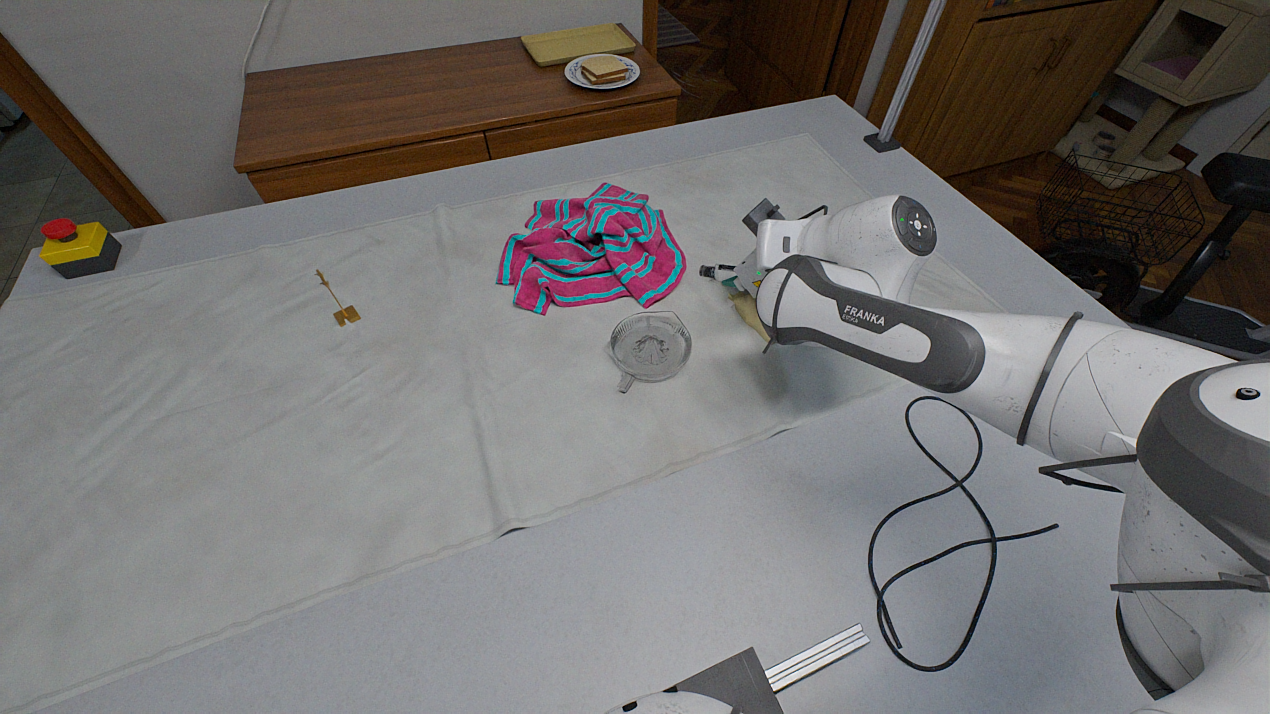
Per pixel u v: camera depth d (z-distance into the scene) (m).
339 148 1.102
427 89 1.266
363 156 1.124
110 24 1.157
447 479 0.666
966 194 2.271
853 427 0.729
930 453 0.706
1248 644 0.208
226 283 0.871
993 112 2.021
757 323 0.824
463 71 1.329
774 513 0.649
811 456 0.699
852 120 1.262
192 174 1.431
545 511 0.643
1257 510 0.206
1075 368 0.362
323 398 0.736
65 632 0.549
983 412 0.414
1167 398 0.252
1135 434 0.327
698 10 3.518
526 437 0.706
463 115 1.193
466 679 0.533
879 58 2.045
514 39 1.458
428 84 1.282
